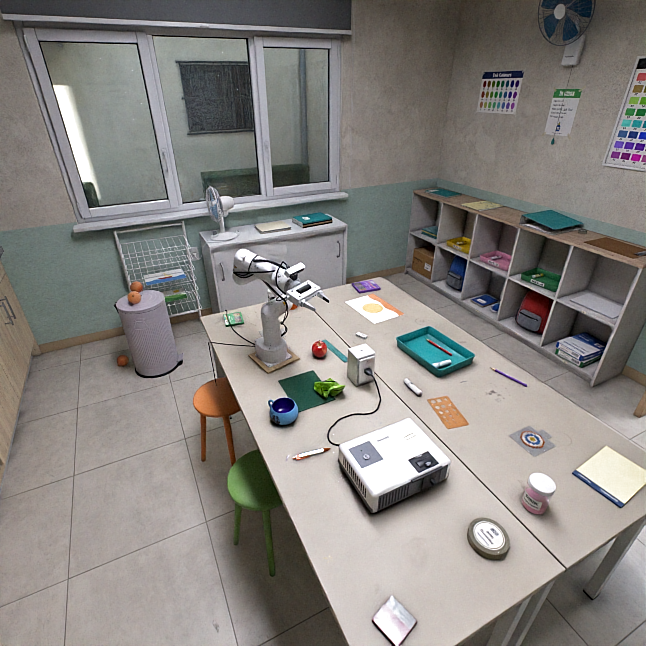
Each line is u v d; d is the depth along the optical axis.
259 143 3.265
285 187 3.508
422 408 1.585
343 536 1.138
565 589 1.692
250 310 2.290
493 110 3.398
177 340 3.380
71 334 3.275
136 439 2.434
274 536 1.903
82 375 2.981
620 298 2.818
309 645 1.531
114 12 2.453
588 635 1.550
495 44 3.244
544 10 2.608
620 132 2.591
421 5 3.308
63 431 2.497
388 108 3.590
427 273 4.209
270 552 1.687
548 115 2.989
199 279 3.541
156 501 2.069
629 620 1.592
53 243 2.927
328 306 2.322
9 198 2.696
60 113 2.642
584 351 2.872
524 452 1.391
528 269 3.310
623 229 2.712
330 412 1.570
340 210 3.848
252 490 1.604
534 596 1.238
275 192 3.488
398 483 1.176
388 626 0.938
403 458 1.252
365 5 3.121
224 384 2.176
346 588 1.021
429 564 1.070
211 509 2.027
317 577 1.049
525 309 3.287
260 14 2.787
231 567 1.782
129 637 1.559
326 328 2.113
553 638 1.543
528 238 3.129
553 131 2.982
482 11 3.281
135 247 3.187
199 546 1.865
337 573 1.052
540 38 2.914
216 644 1.537
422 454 1.264
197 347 3.286
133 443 2.407
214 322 2.177
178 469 2.241
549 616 1.607
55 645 1.538
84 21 2.407
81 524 1.964
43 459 2.310
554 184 3.071
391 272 4.484
